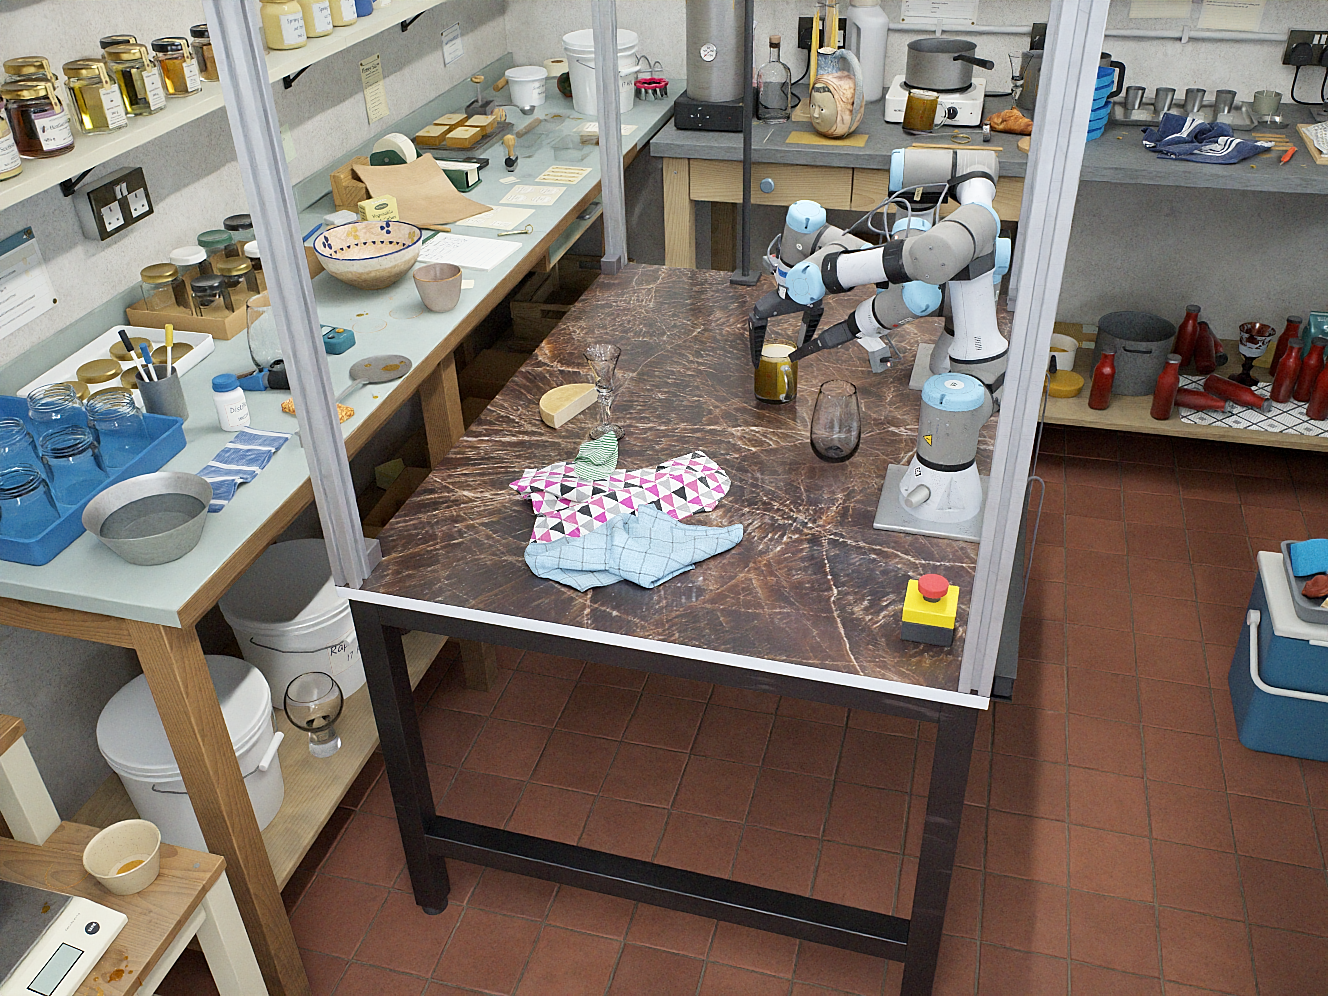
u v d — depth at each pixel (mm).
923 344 2323
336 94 2792
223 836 1721
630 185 3844
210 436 1832
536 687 2657
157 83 1901
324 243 2308
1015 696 2589
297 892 2204
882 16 3198
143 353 1767
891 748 2469
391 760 1937
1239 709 2475
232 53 1319
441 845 2026
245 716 1973
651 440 2059
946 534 1783
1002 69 3347
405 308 2219
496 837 2015
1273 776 2374
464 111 3360
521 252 2440
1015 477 1316
